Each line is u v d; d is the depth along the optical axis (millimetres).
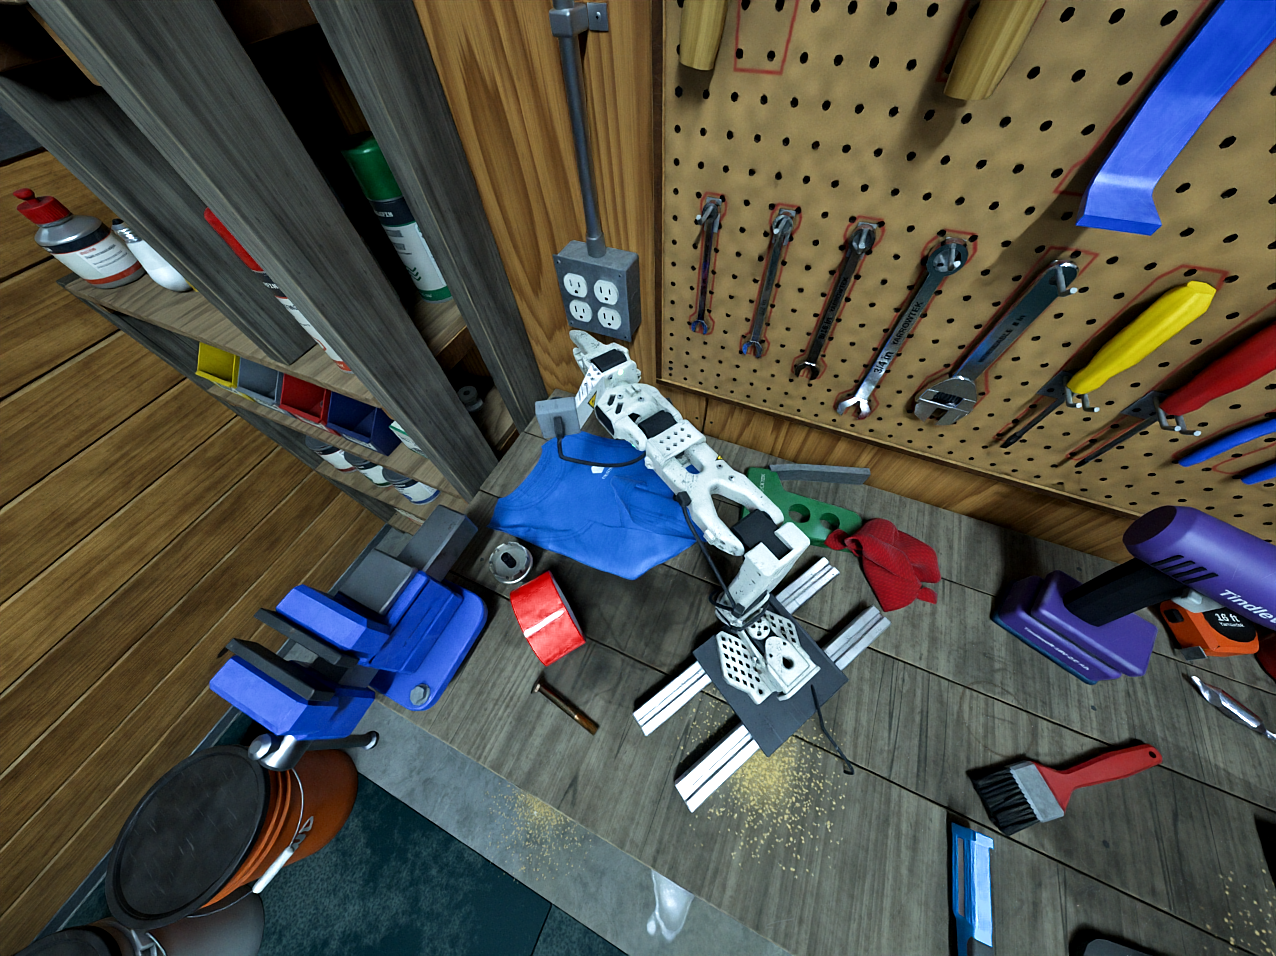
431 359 550
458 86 440
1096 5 236
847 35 284
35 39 318
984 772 451
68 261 651
